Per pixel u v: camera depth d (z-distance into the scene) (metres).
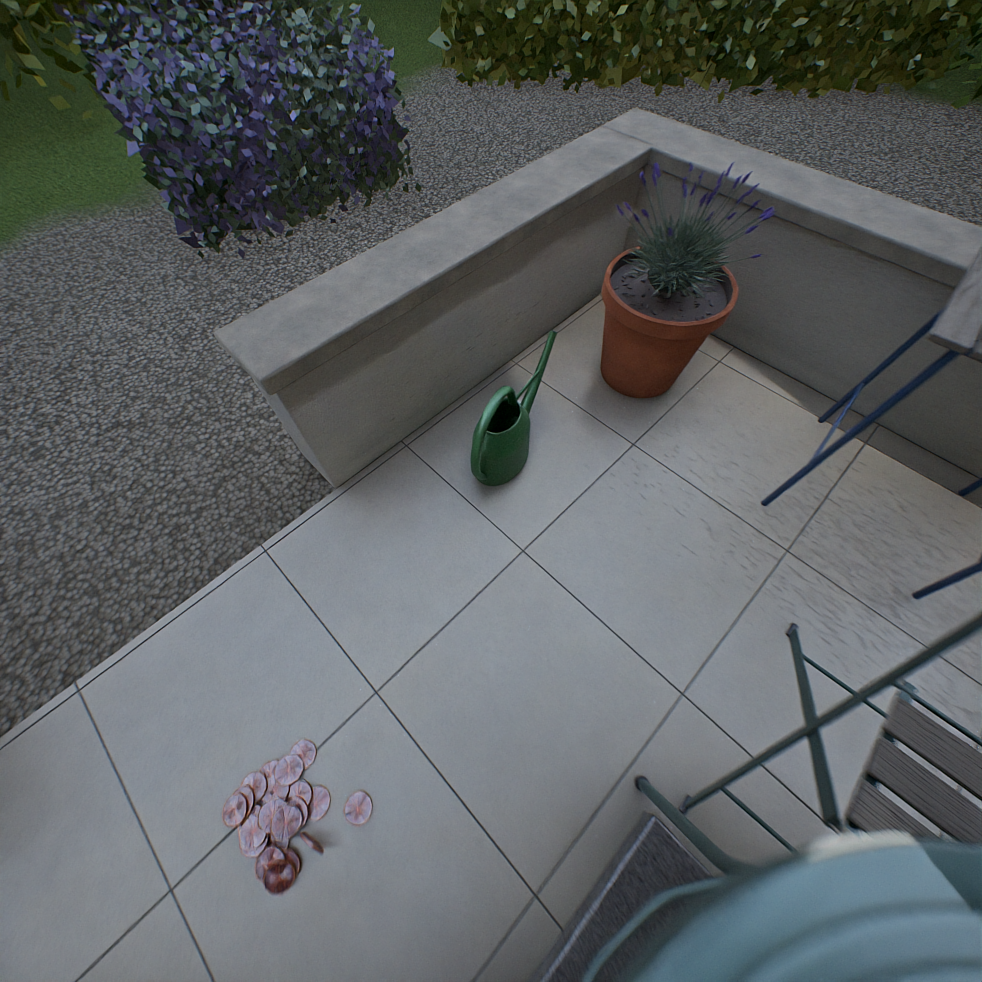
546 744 0.967
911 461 1.315
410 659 1.061
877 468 1.305
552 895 0.842
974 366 1.135
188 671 1.058
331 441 1.166
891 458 1.322
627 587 1.140
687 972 0.280
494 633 1.088
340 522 1.250
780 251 1.286
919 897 0.295
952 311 0.760
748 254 1.352
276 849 0.868
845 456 1.329
